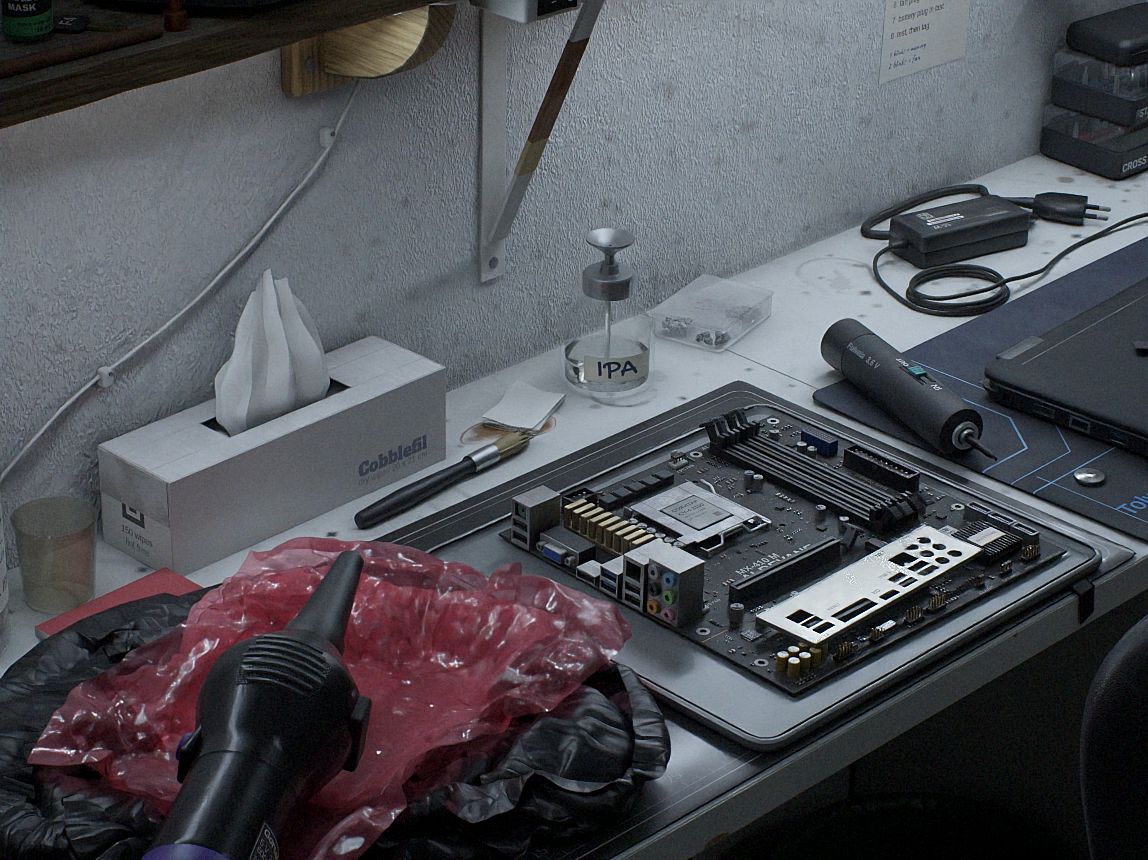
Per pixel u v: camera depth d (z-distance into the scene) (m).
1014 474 1.838
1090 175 2.312
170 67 1.471
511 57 1.870
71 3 1.515
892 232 2.154
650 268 2.046
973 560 1.723
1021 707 2.305
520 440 1.851
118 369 1.718
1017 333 2.031
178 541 1.693
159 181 1.691
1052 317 2.056
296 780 1.414
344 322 1.842
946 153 2.261
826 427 1.894
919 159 2.237
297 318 1.754
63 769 1.469
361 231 1.825
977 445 1.831
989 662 1.657
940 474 1.838
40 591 1.687
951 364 1.983
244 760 1.399
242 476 1.715
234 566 1.718
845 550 1.731
